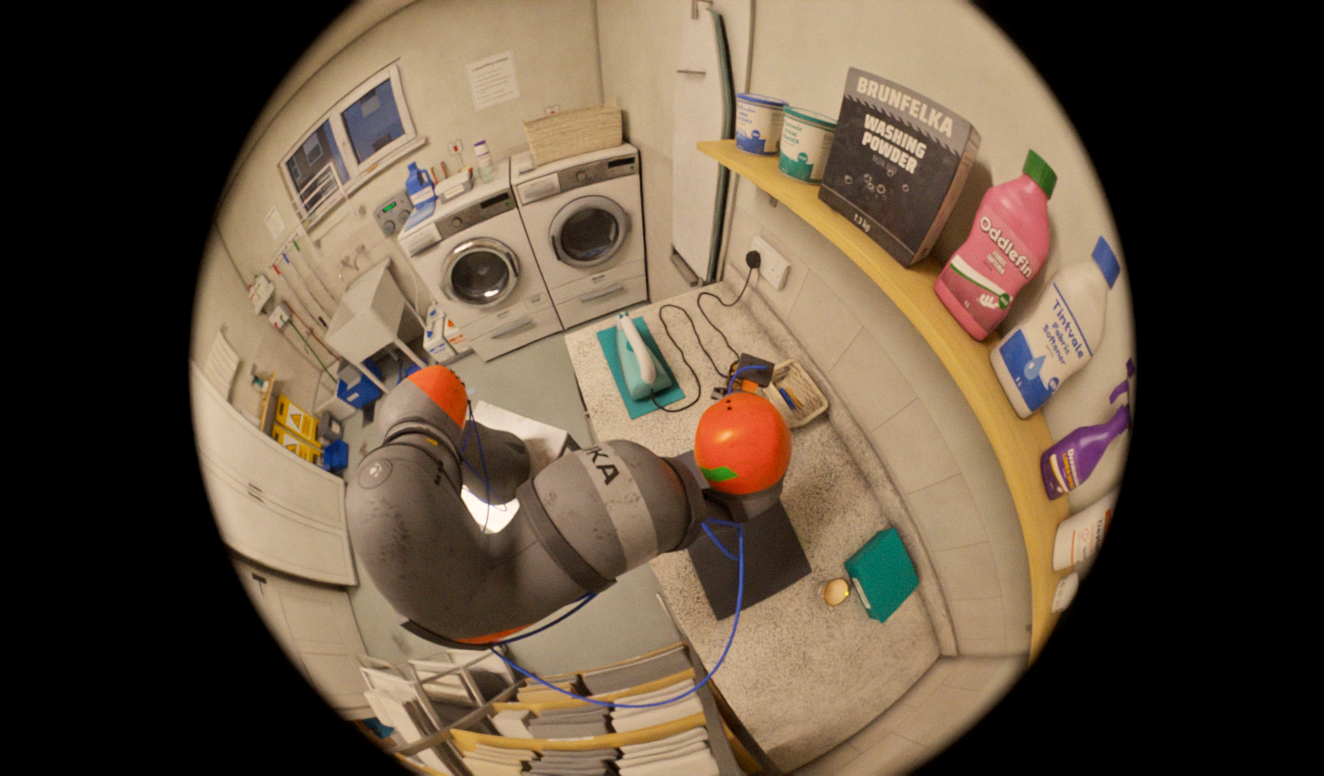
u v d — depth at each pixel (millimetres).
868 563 475
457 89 905
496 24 658
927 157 187
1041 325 122
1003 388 193
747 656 434
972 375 209
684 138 788
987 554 252
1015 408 174
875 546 496
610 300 2051
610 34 883
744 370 519
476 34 652
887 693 257
